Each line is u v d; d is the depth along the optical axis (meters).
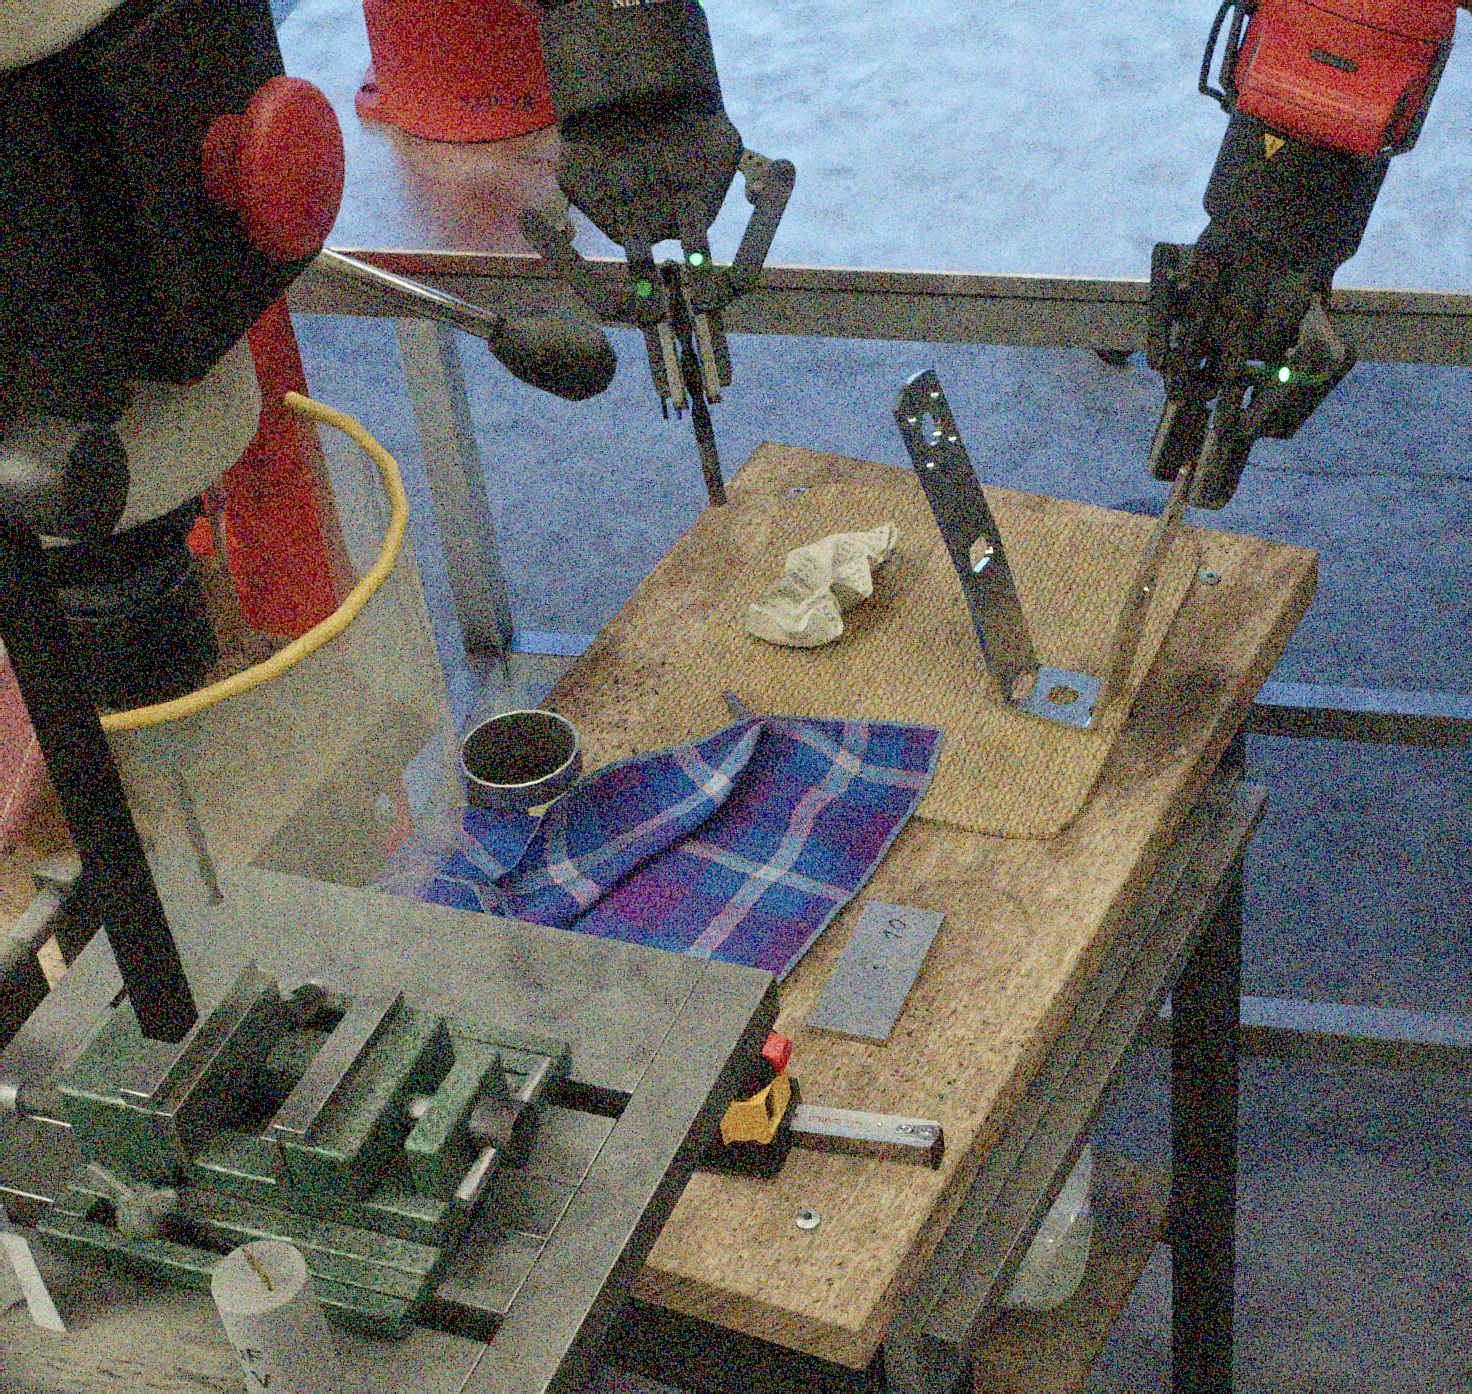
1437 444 3.055
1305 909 2.551
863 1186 1.265
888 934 1.373
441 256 1.832
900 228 1.804
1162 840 1.439
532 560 3.037
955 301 1.776
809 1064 1.322
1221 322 1.318
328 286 1.869
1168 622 1.534
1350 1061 2.162
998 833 1.425
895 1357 1.347
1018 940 1.371
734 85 1.962
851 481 1.662
